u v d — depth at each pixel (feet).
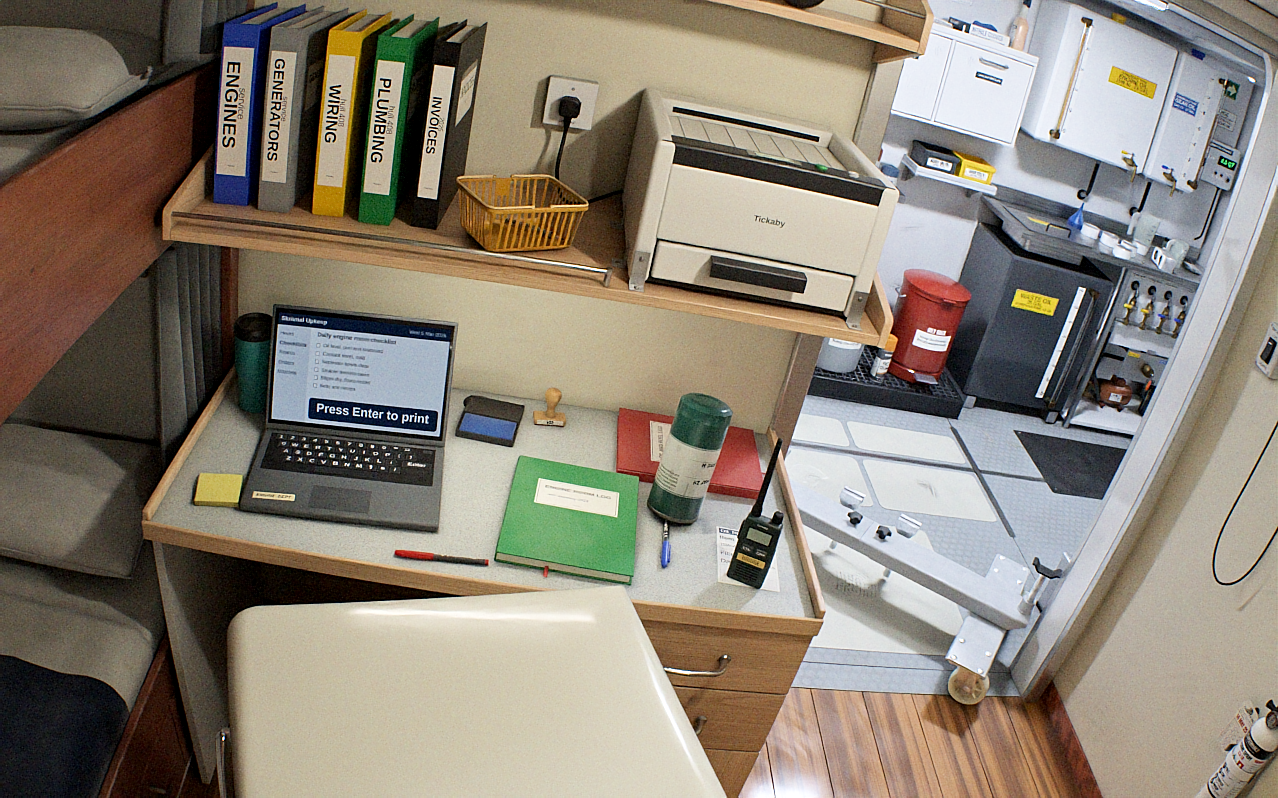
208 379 5.627
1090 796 6.838
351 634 3.516
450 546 4.778
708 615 4.725
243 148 4.308
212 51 4.223
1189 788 5.633
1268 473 5.522
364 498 4.873
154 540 4.417
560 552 4.806
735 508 5.557
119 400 6.028
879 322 4.534
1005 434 12.632
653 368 6.105
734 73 5.112
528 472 5.356
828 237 4.326
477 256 4.393
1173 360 6.545
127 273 3.887
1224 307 5.929
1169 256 11.932
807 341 5.936
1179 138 11.369
